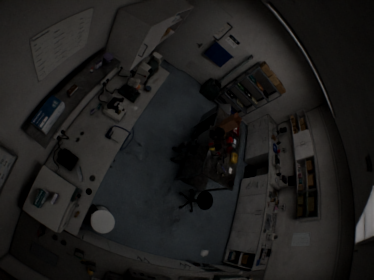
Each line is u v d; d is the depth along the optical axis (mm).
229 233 3159
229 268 2291
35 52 383
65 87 797
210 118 3346
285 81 3214
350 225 1319
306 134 3014
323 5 212
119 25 852
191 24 2793
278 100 3758
